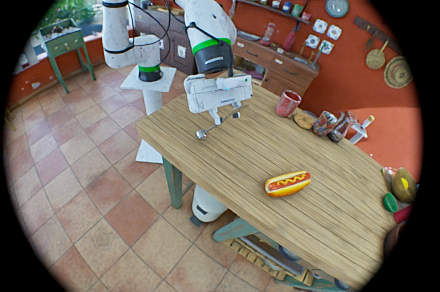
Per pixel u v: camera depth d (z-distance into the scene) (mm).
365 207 401
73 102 1658
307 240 322
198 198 869
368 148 1669
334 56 1402
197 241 1020
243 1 1455
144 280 789
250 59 1658
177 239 1005
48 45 1181
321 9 1191
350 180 468
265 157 470
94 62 2220
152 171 1307
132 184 1198
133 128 1567
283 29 1566
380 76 1175
